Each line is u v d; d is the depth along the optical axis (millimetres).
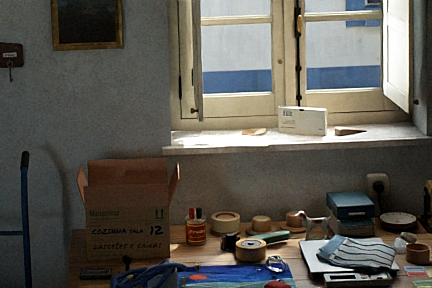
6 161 4512
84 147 4509
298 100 4713
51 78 4466
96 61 4459
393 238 4280
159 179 4351
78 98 4480
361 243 4076
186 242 4316
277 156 4529
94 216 4146
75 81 4469
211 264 4089
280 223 4485
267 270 4012
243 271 4011
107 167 4356
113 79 4471
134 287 3908
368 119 4739
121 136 4505
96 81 4471
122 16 4435
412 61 4332
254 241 4160
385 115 4738
